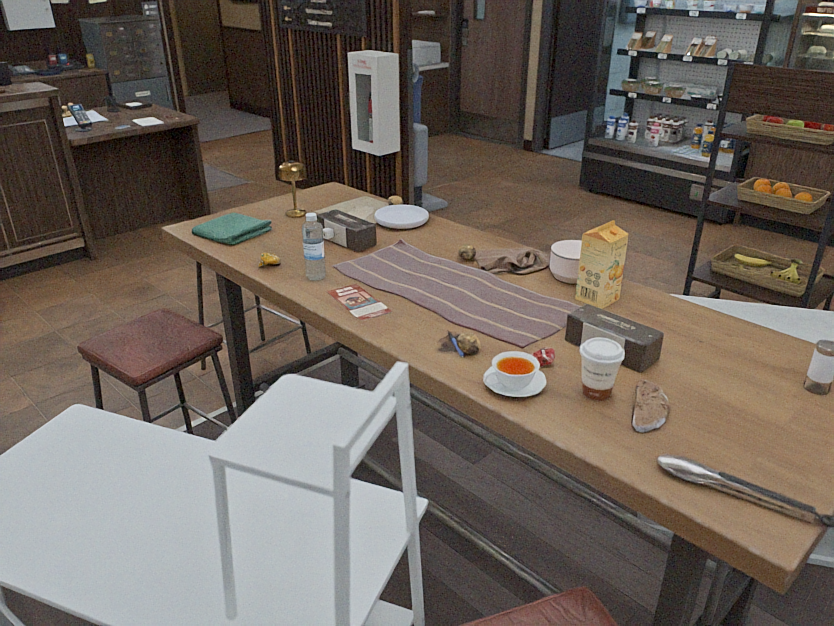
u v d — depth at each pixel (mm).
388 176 5013
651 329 1646
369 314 1886
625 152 5367
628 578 2230
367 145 4769
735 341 1748
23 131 4049
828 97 2789
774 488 1272
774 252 4604
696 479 1293
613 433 1420
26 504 1486
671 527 1251
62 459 1618
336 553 1063
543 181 6042
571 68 6753
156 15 6546
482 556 2314
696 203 5091
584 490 2225
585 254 1886
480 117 7357
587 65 6908
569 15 6457
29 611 2133
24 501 1495
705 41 5172
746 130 3167
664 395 1508
